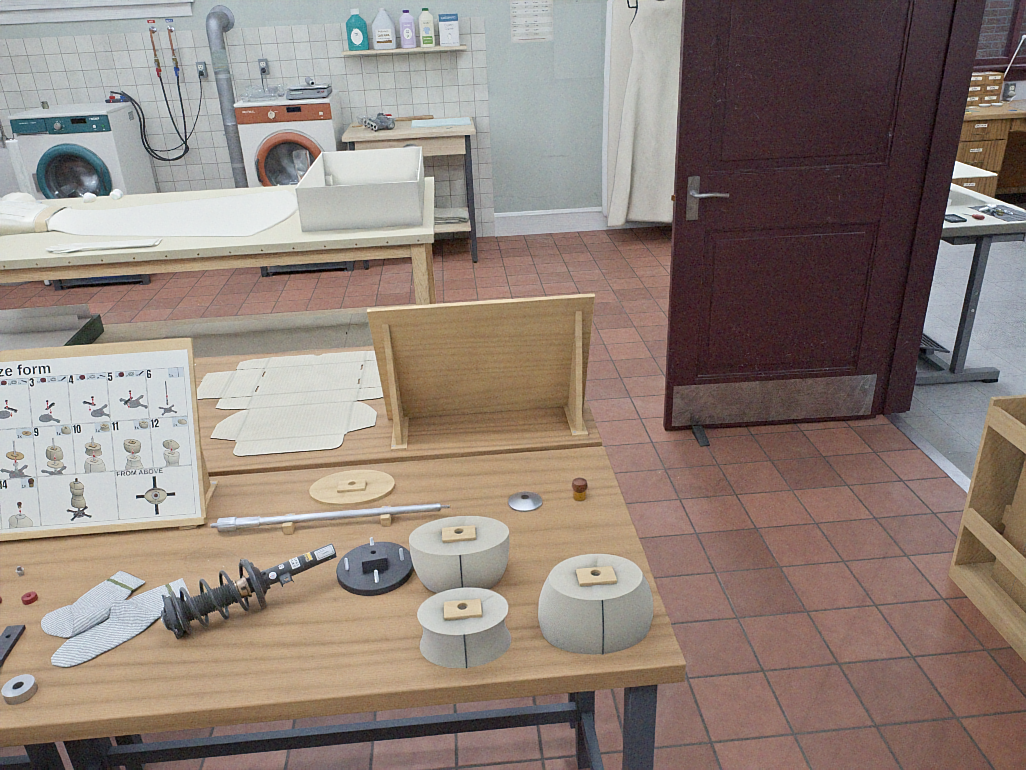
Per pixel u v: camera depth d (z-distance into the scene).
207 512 1.492
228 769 1.992
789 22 2.748
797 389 3.346
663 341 4.282
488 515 1.446
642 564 1.306
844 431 3.353
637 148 5.552
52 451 1.433
